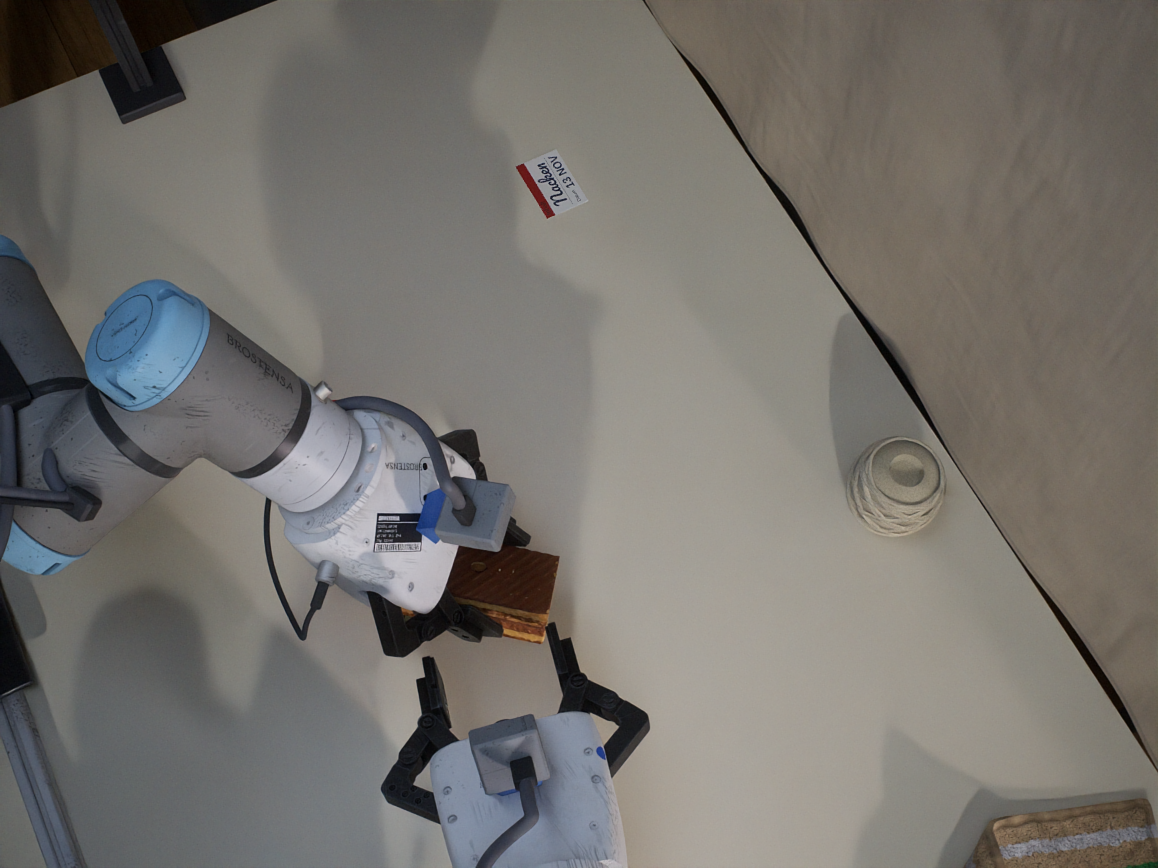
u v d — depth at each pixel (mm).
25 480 607
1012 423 882
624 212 1071
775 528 966
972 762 901
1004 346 852
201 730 903
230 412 607
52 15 2081
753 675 923
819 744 905
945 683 923
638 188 1080
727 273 1050
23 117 1100
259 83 1117
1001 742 907
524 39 1138
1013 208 779
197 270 1044
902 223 910
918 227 893
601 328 1029
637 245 1059
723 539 962
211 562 950
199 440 611
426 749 740
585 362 1017
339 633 931
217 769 893
